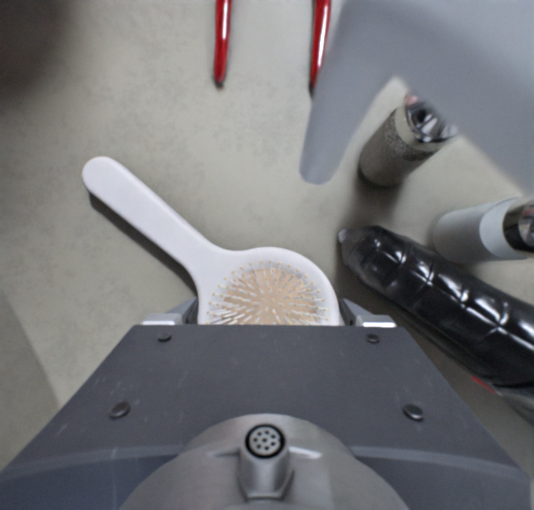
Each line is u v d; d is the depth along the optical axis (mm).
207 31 234
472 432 107
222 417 108
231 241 233
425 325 174
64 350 236
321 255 231
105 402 116
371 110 231
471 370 164
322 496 65
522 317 152
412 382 126
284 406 113
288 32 233
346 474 71
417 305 172
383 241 191
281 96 233
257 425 68
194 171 234
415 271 176
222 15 225
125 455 98
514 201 161
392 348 147
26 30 238
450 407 115
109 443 100
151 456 98
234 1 234
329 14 224
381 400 117
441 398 119
